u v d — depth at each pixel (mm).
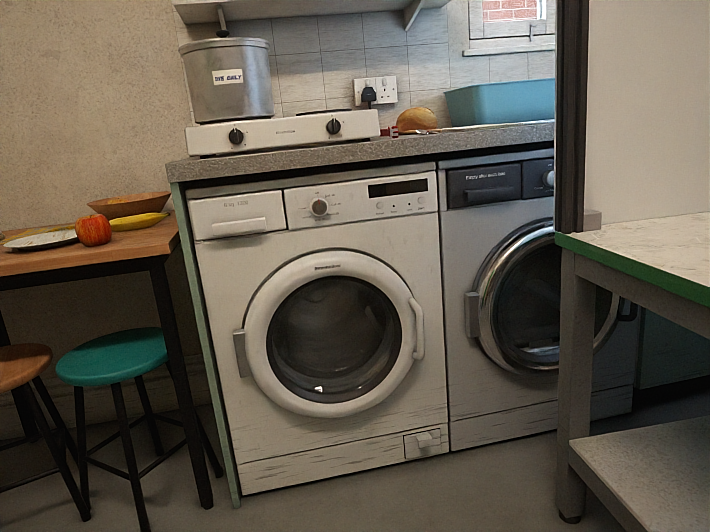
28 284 1078
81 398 1263
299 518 1240
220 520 1258
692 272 688
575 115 915
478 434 1411
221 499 1333
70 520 1306
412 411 1347
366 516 1225
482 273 1266
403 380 1317
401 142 1121
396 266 1232
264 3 1376
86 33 1480
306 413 1236
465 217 1234
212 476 1429
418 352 1207
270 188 1125
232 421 1253
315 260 1148
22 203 1564
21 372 1185
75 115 1530
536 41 1858
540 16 1903
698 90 965
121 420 1174
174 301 1734
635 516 863
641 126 969
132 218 1291
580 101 901
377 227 1197
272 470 1313
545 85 1463
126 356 1218
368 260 1178
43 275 1080
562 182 950
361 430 1332
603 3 899
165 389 1789
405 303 1210
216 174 1063
